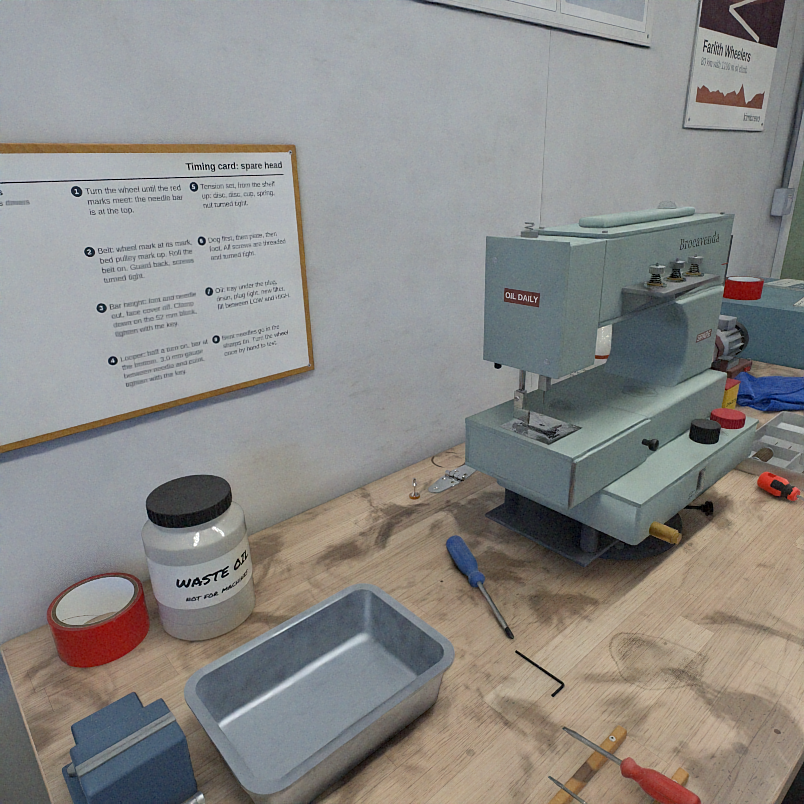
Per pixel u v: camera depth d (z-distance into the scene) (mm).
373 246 945
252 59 746
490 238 683
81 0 616
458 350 1143
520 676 654
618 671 656
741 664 660
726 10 1464
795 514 937
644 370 904
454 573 824
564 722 598
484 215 1094
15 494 695
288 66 779
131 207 688
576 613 743
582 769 538
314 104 816
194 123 720
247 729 597
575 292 643
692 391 856
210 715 541
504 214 1130
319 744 579
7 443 666
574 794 513
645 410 793
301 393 926
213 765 565
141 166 684
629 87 1290
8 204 611
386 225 951
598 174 1297
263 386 878
